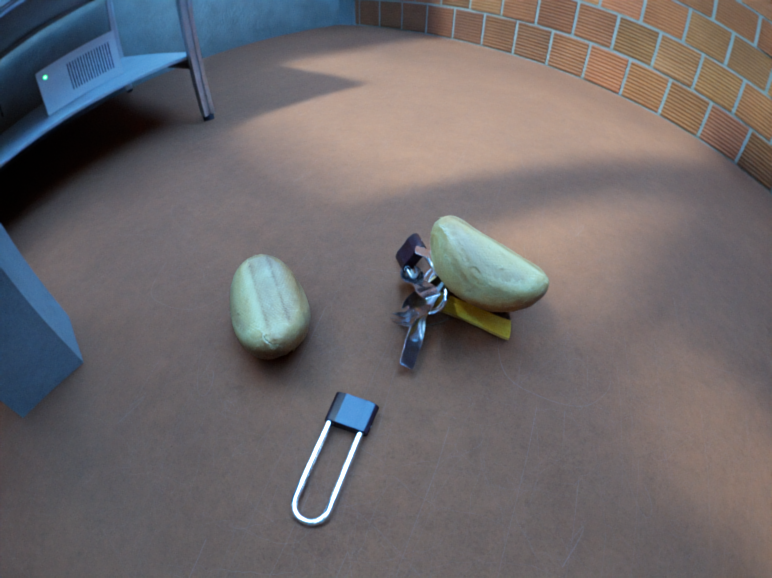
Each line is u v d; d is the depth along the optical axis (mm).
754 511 368
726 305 557
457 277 397
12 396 381
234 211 630
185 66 753
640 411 441
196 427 418
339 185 669
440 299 489
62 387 440
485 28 1410
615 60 1117
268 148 765
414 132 806
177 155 782
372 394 445
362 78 1065
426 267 553
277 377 454
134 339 482
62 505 358
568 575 346
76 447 397
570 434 424
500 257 390
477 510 380
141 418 421
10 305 317
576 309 522
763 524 358
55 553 328
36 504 354
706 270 604
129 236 609
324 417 429
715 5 517
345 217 614
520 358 475
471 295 407
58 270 573
